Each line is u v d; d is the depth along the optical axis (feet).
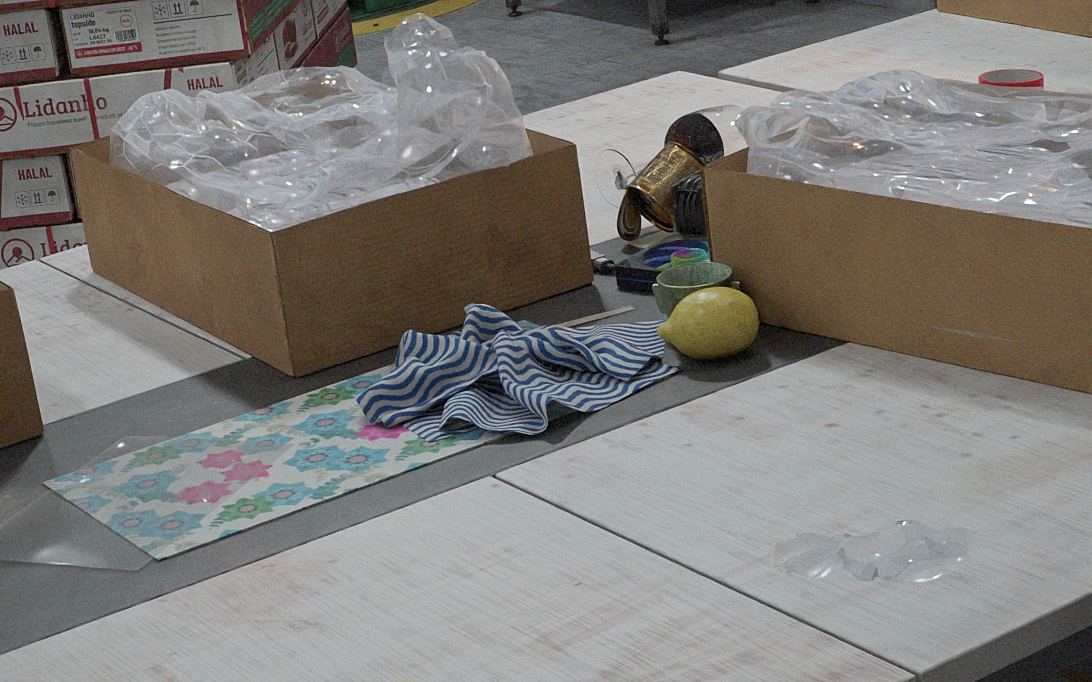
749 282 8.744
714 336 8.378
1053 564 6.688
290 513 7.711
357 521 7.598
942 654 6.296
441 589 7.061
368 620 6.931
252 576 7.311
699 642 6.544
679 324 8.418
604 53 25.234
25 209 17.959
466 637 6.752
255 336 9.058
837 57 12.218
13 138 17.728
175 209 9.377
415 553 7.318
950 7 12.767
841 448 7.636
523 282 9.256
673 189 9.547
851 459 7.546
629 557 7.099
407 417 8.269
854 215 8.265
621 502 7.472
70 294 10.185
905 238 8.127
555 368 8.579
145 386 9.003
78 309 9.979
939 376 8.085
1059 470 7.261
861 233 8.268
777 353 8.479
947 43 12.209
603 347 8.496
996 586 6.613
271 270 8.769
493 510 7.541
